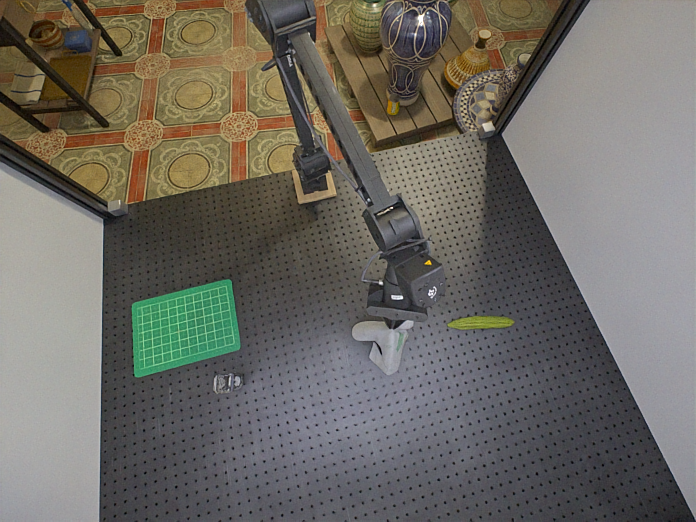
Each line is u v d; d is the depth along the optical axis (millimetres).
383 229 457
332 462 760
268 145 2012
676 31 547
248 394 810
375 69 2065
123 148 2000
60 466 662
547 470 756
